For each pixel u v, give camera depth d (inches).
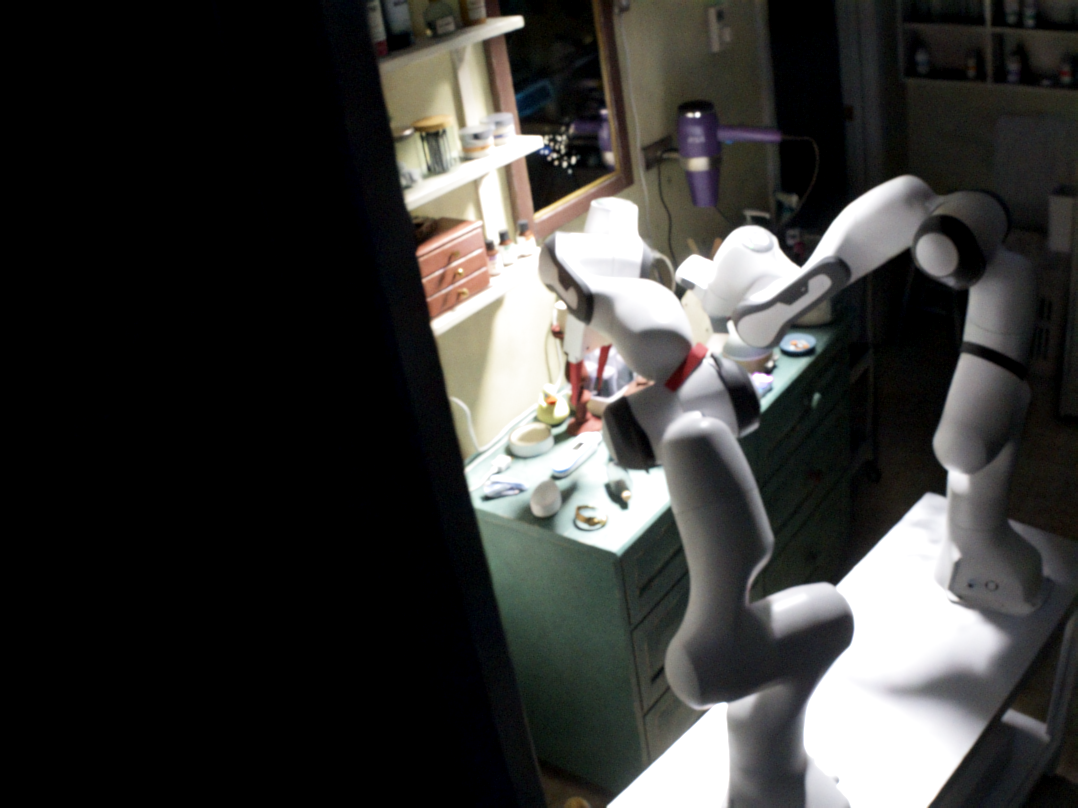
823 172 178.72
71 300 109.79
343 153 31.54
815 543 101.88
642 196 96.90
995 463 66.82
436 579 43.96
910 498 123.10
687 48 98.18
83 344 112.16
